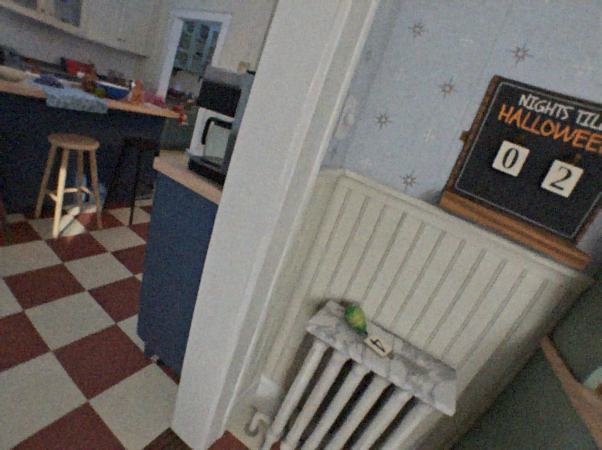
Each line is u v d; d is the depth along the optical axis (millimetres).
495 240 676
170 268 1002
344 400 789
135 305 1494
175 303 1021
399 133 770
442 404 624
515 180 640
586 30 539
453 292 758
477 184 684
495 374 727
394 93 758
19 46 2974
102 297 1453
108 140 2190
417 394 650
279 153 581
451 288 759
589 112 548
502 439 609
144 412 998
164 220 978
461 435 793
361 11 515
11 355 994
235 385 887
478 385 753
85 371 1054
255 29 3116
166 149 4912
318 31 502
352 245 881
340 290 922
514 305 685
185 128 4987
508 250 672
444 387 679
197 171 901
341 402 793
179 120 2391
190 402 879
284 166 583
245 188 634
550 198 608
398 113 762
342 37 504
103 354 1155
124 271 1714
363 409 761
